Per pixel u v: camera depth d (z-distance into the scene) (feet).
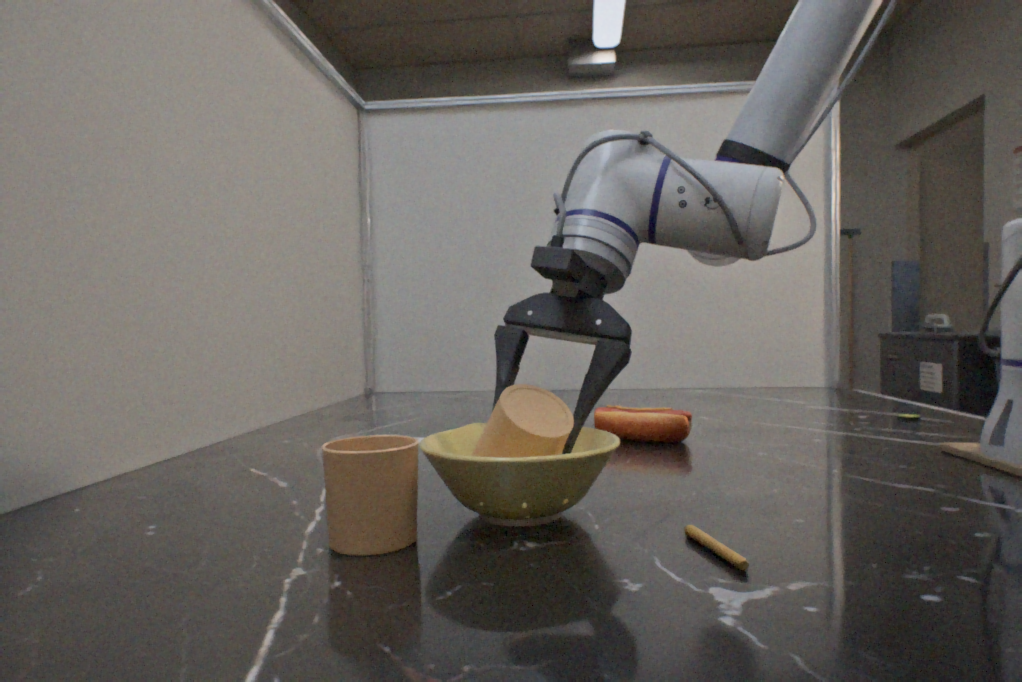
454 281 6.053
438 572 1.579
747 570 1.553
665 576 1.525
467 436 2.267
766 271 5.811
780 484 2.364
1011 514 1.963
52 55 2.455
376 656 1.182
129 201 2.856
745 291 5.831
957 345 8.604
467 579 1.531
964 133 14.050
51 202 2.430
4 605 1.456
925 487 2.289
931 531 1.817
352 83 15.346
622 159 2.369
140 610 1.407
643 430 3.211
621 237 2.282
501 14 12.928
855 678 1.081
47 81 2.428
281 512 2.135
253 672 1.138
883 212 14.274
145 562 1.700
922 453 2.864
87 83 2.627
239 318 3.777
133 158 2.889
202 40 3.461
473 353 6.058
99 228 2.672
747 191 2.201
